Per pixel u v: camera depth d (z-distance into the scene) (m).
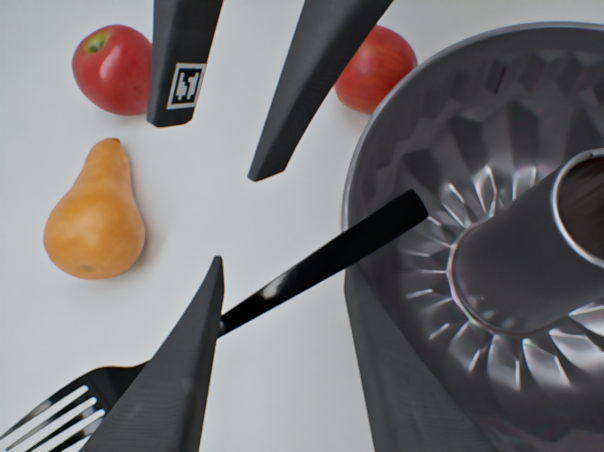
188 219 0.363
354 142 0.375
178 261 0.352
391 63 0.324
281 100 0.121
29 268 0.358
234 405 0.317
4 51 0.428
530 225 0.223
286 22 0.417
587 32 0.260
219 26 0.421
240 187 0.368
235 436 0.311
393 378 0.127
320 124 0.382
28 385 0.330
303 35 0.112
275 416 0.313
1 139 0.397
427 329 0.315
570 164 0.210
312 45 0.112
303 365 0.323
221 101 0.395
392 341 0.140
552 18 0.402
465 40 0.259
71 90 0.409
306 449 0.306
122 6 0.436
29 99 0.408
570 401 0.287
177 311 0.340
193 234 0.358
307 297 0.338
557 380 0.299
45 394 0.327
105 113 0.399
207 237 0.357
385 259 0.313
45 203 0.375
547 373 0.304
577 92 0.296
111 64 0.336
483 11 0.408
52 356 0.335
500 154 0.343
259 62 0.405
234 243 0.354
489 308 0.299
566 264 0.209
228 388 0.321
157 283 0.348
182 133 0.387
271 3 0.425
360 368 0.153
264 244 0.352
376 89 0.331
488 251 0.273
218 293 0.170
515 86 0.299
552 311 0.260
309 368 0.322
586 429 0.253
